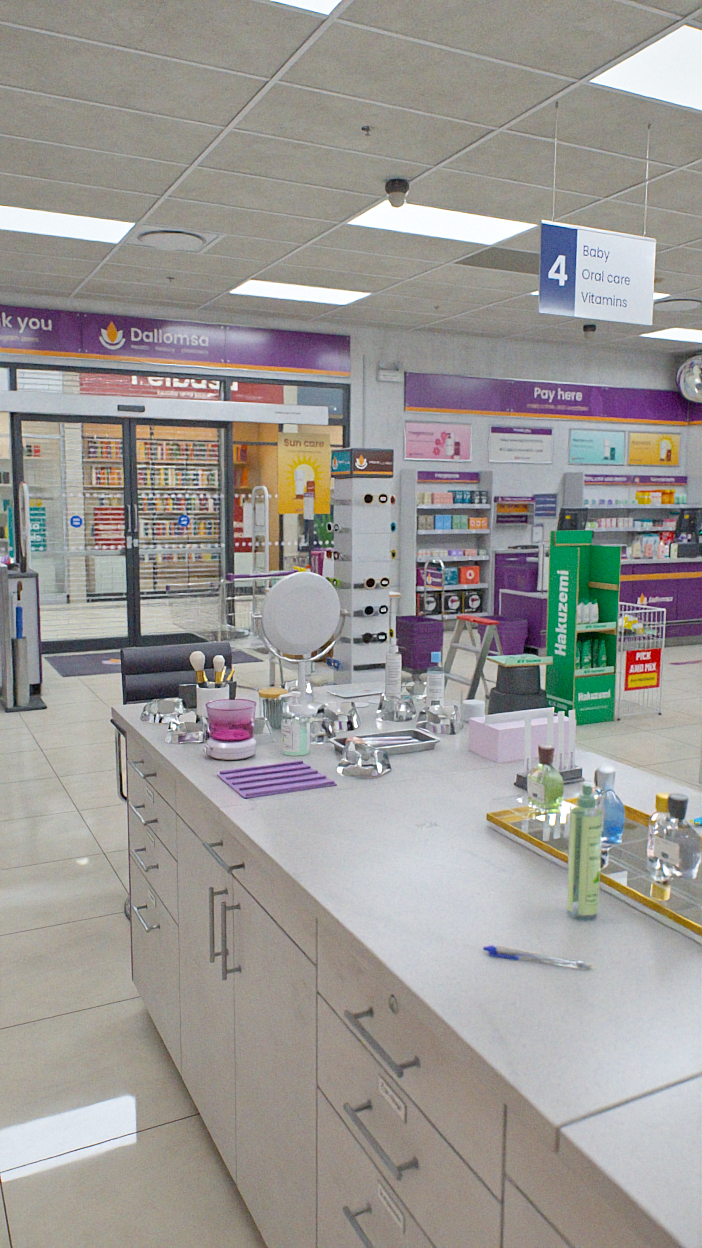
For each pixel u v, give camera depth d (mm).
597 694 6239
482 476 10680
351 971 1353
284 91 4202
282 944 1599
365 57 3868
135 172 5264
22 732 5946
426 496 10179
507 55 3843
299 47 3780
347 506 3869
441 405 10500
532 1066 966
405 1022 1211
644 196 5635
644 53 3806
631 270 4575
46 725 6129
